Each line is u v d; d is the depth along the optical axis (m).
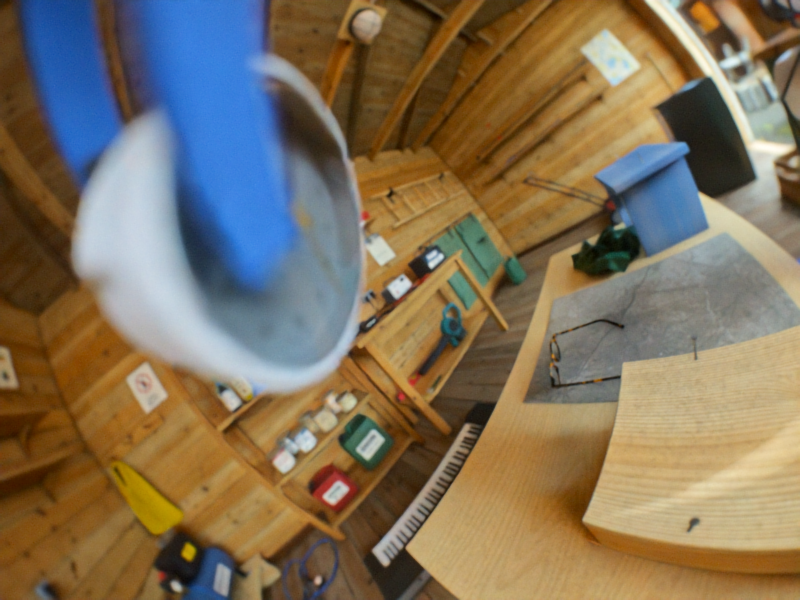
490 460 0.290
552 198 2.550
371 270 1.895
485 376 1.496
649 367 0.123
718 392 0.057
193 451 0.800
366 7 0.645
